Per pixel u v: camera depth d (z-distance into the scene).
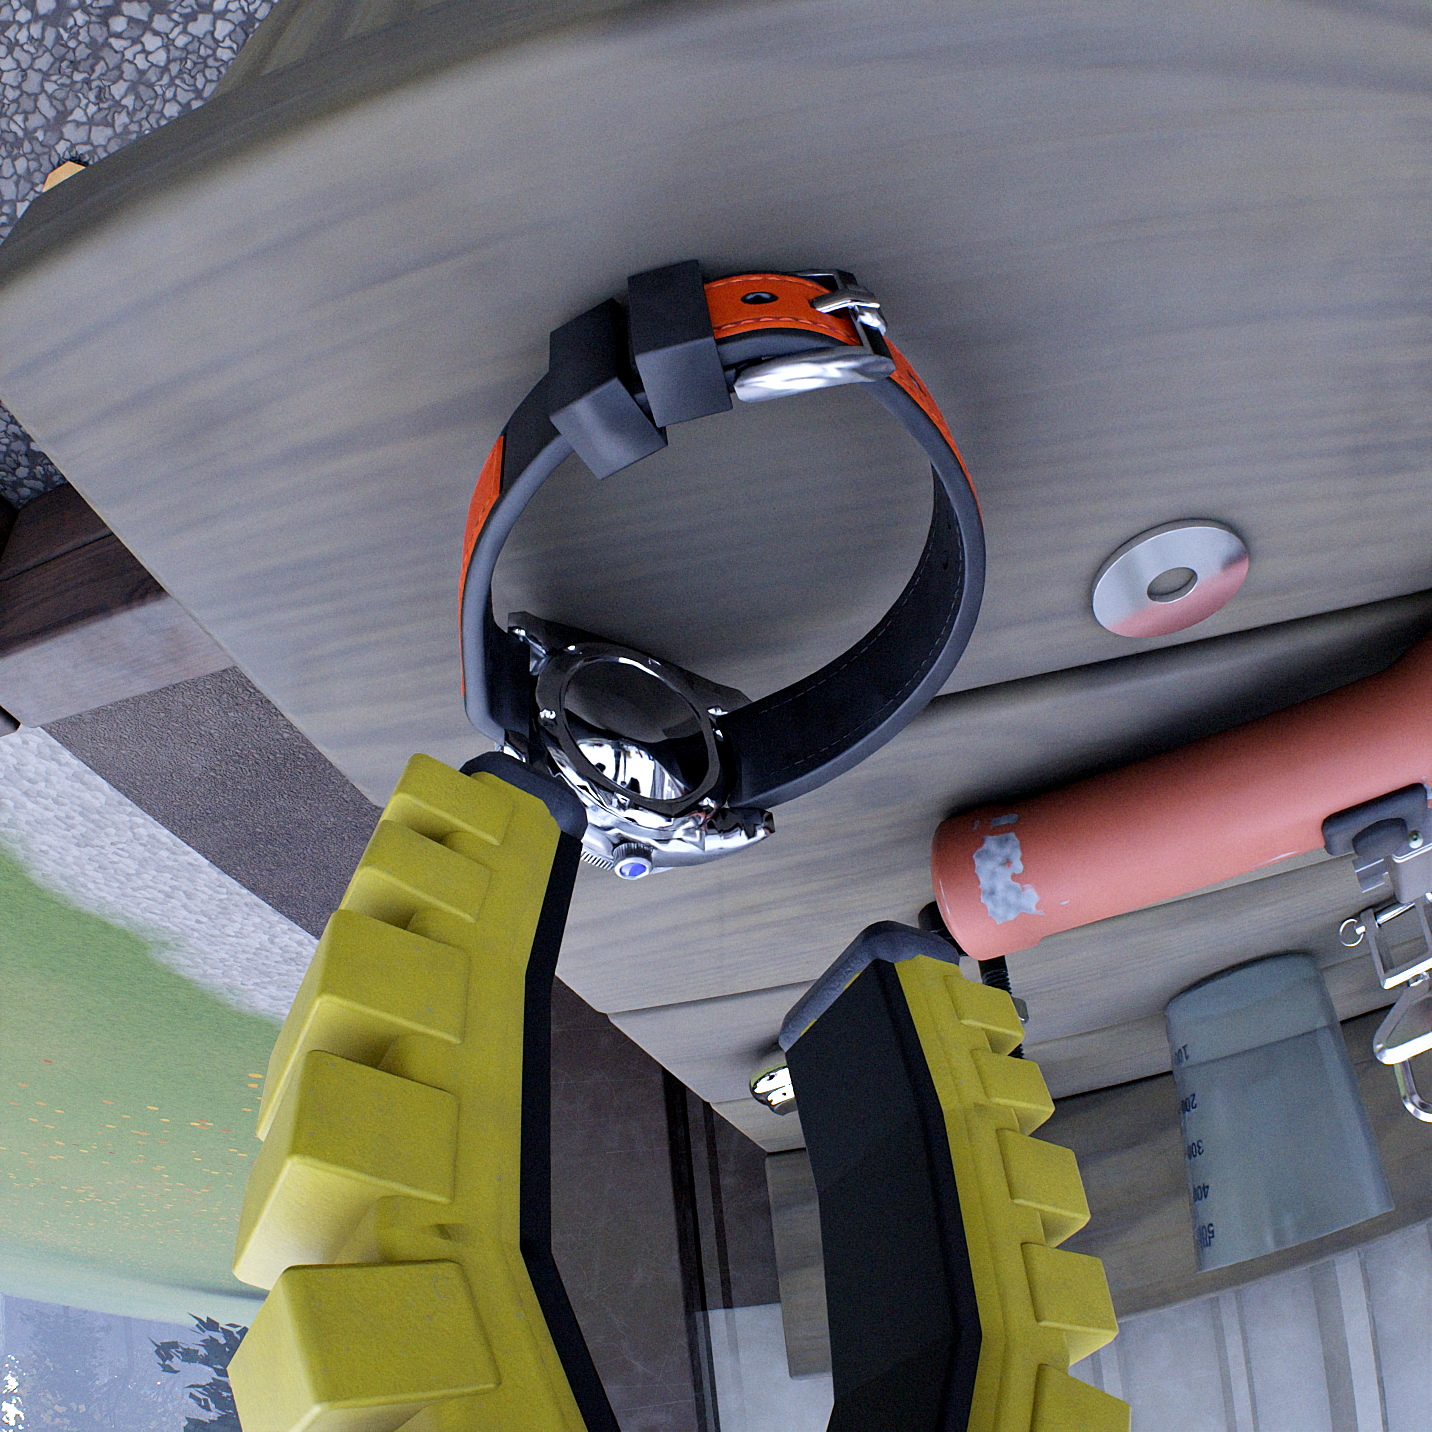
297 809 1.926
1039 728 0.229
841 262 0.129
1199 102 0.108
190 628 1.048
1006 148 0.115
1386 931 0.413
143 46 0.751
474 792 0.100
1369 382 0.149
